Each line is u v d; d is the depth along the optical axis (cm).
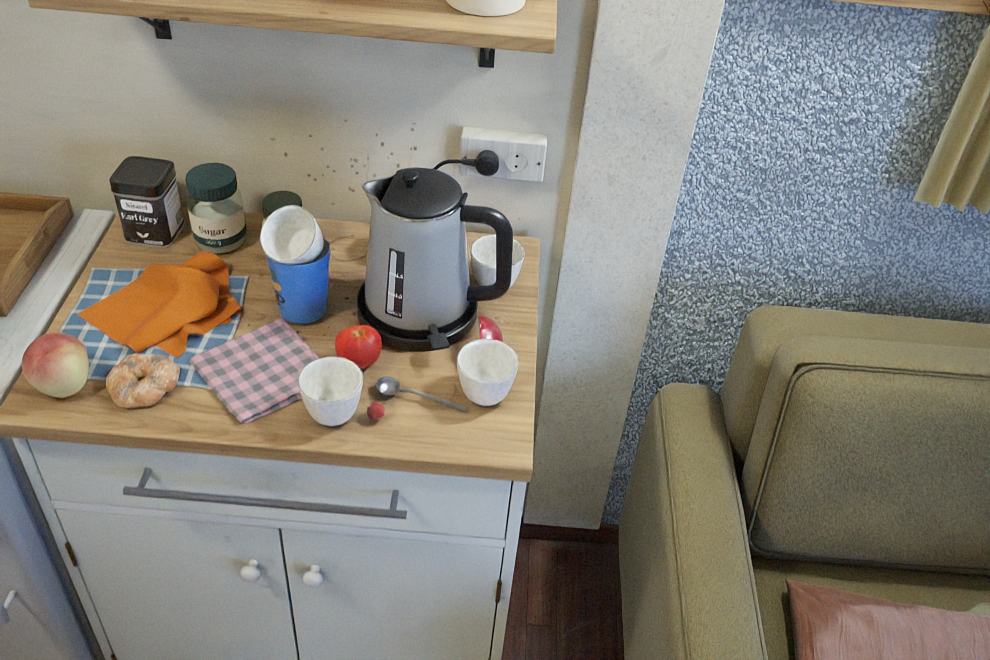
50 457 128.4
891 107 140.7
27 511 137.6
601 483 200.6
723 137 145.6
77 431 121.3
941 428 144.7
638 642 164.3
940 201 144.2
